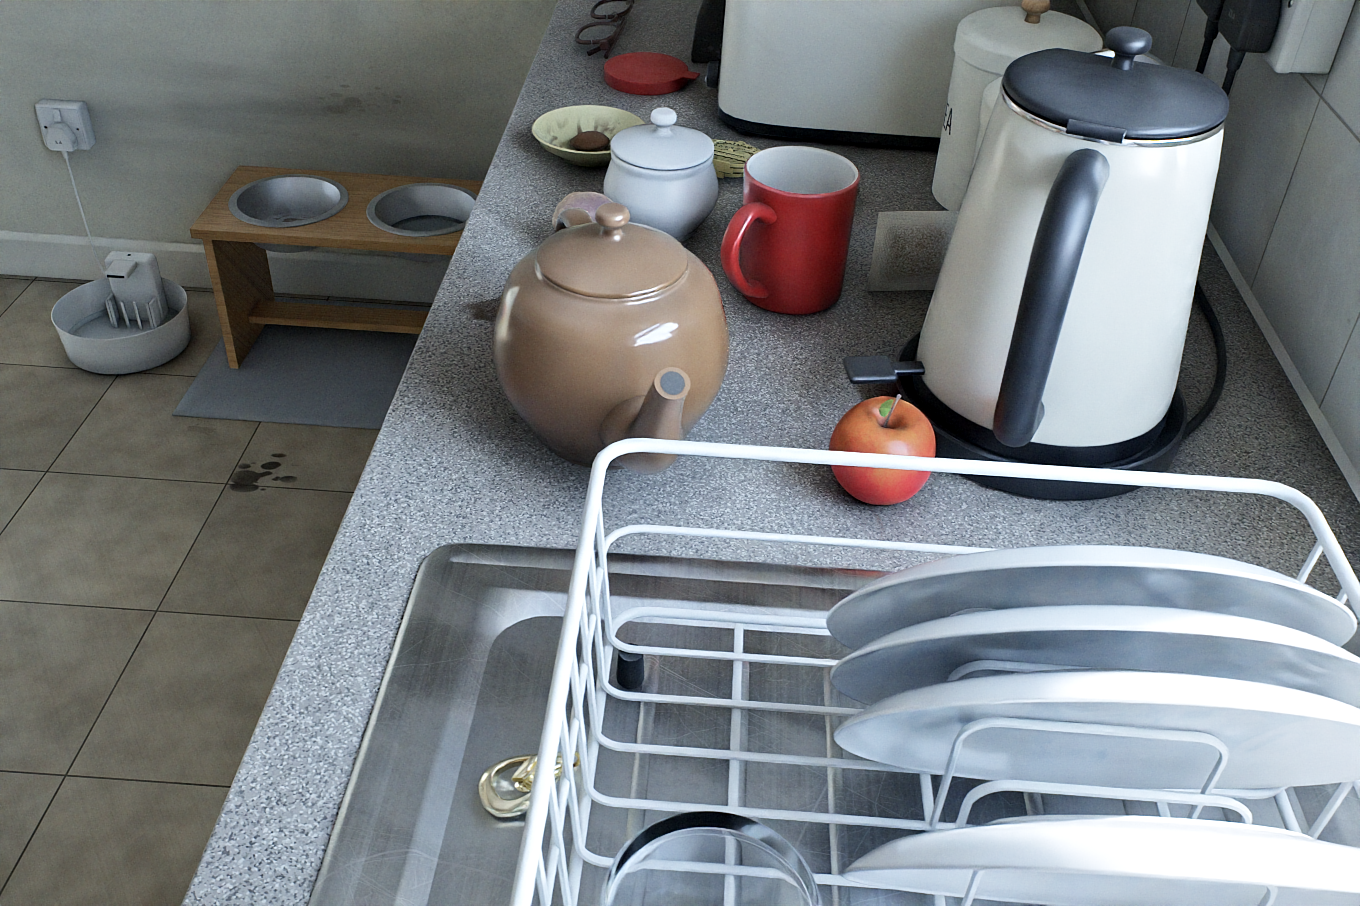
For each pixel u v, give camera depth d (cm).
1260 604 49.7
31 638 186.6
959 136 101.0
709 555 70.4
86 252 262.7
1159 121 64.9
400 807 56.3
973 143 100.2
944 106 110.7
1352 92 81.8
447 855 55.2
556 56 128.9
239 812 56.0
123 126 246.9
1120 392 72.6
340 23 231.9
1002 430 68.2
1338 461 79.3
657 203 94.7
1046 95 67.0
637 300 69.6
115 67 239.7
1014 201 69.1
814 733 61.3
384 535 70.7
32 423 227.2
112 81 241.4
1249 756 50.8
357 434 228.3
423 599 66.3
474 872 54.6
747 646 65.6
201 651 185.8
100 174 253.4
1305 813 58.7
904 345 84.2
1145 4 124.6
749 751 60.3
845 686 52.6
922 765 54.5
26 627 188.3
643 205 95.0
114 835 160.8
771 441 79.0
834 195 85.1
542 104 119.2
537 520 72.2
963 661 52.6
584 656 53.5
